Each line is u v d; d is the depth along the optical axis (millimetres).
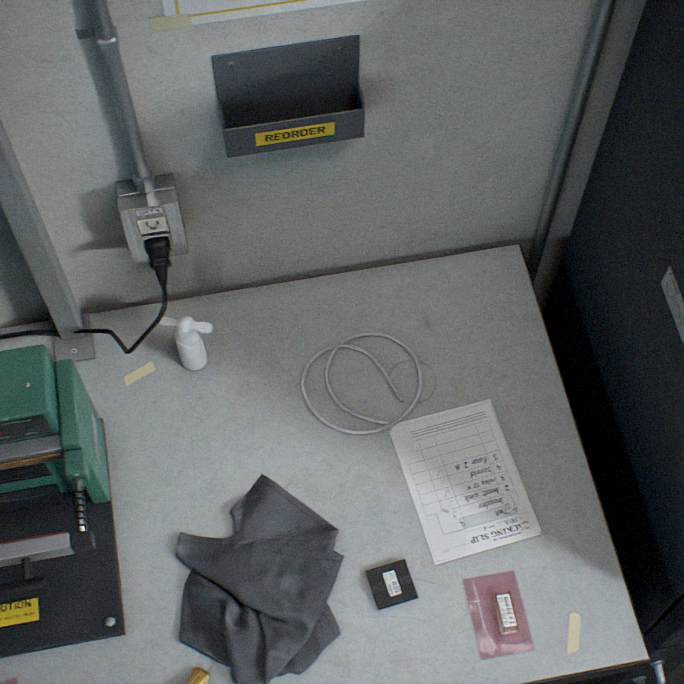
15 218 1315
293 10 1174
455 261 1643
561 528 1457
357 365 1565
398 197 1515
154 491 1480
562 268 1672
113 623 1382
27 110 1234
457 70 1309
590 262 1539
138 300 1620
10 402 1261
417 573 1429
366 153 1416
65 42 1156
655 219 1285
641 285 1364
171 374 1559
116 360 1568
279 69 1247
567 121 1412
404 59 1276
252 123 1319
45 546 1249
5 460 1299
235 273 1605
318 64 1252
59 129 1270
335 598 1415
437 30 1244
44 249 1380
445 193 1527
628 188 1352
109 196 1395
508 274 1633
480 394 1544
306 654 1373
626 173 1351
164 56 1200
